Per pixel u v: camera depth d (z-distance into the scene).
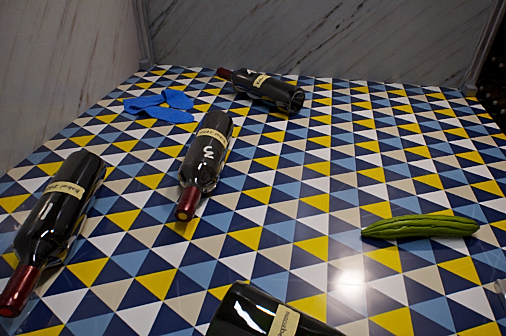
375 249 0.550
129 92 1.016
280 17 1.046
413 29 1.000
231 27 1.090
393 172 0.716
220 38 1.116
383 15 0.993
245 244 0.554
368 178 0.698
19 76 0.698
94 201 0.631
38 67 0.742
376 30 1.019
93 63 0.923
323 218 0.604
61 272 0.506
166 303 0.468
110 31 0.980
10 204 0.621
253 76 0.940
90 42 0.900
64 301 0.468
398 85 1.087
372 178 0.698
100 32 0.936
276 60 1.126
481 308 0.470
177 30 1.126
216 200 0.638
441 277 0.509
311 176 0.701
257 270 0.514
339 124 0.877
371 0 0.976
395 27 1.006
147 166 0.720
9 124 0.688
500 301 0.479
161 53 1.183
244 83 0.950
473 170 0.726
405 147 0.794
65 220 0.506
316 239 0.565
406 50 1.037
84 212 0.553
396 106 0.966
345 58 1.083
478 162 0.750
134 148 0.774
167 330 0.438
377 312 0.462
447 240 0.567
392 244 0.558
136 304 0.466
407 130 0.858
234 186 0.671
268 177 0.696
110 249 0.542
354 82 1.101
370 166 0.732
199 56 1.165
